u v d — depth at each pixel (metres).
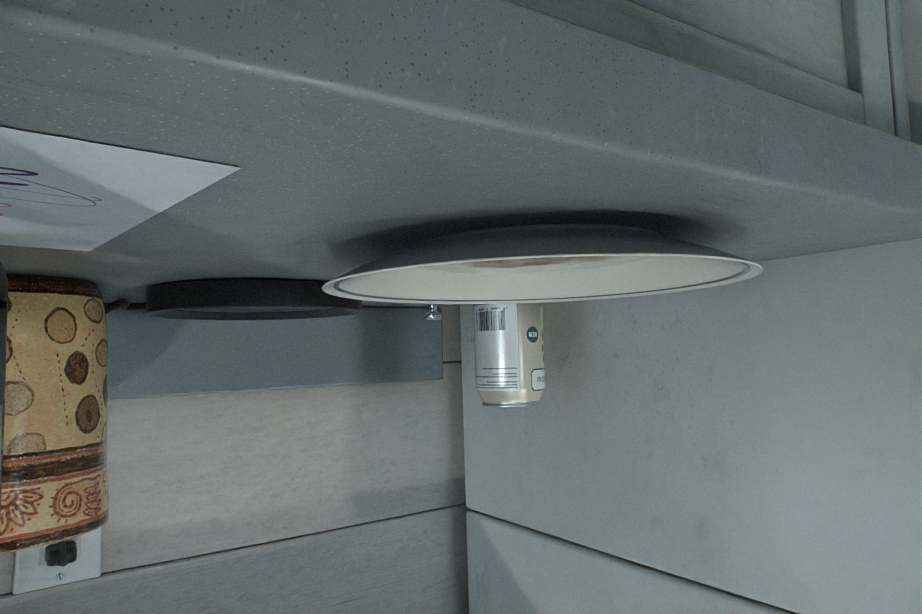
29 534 0.430
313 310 0.666
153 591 0.690
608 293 0.505
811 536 0.494
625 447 0.646
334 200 0.268
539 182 0.249
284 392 0.786
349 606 0.809
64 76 0.146
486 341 0.592
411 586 0.859
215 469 0.736
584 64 0.208
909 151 0.339
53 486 0.444
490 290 0.510
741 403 0.544
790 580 0.507
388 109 0.171
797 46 0.368
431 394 0.900
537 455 0.756
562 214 0.309
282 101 0.164
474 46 0.183
